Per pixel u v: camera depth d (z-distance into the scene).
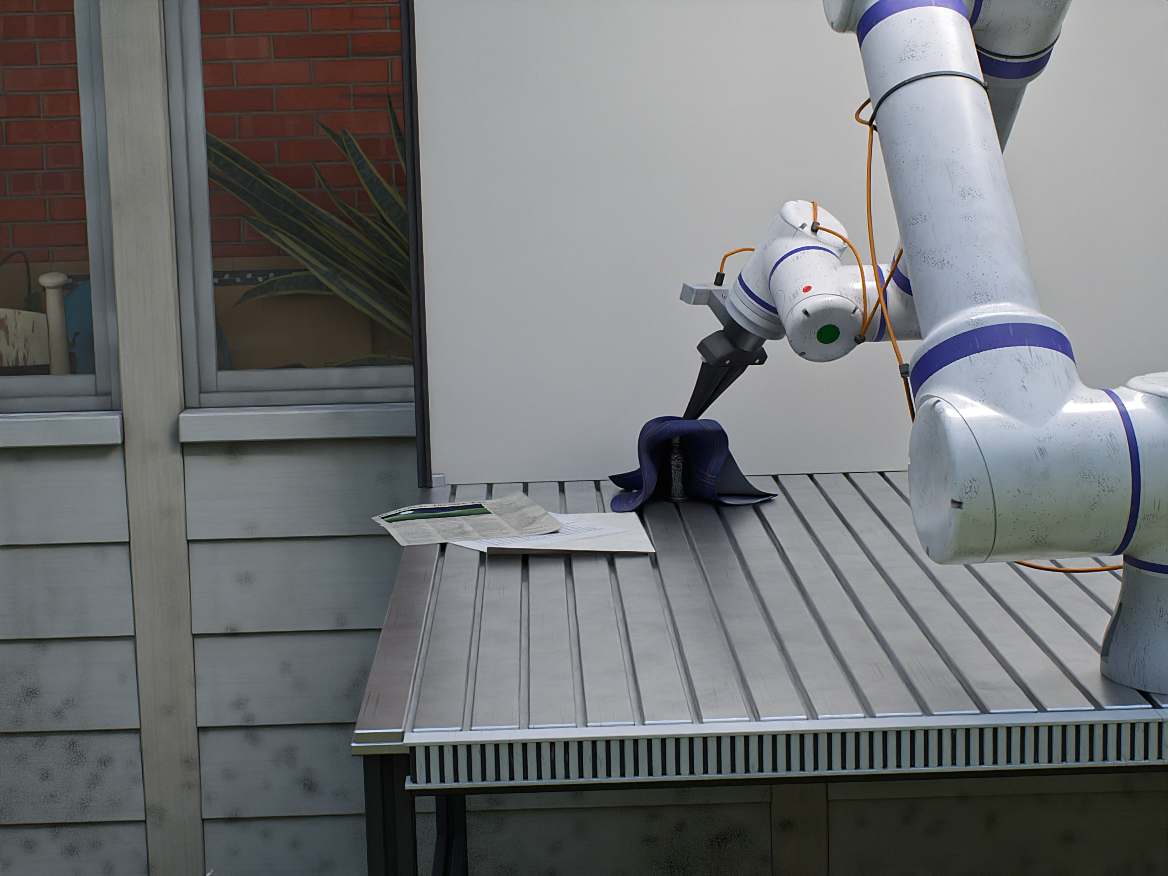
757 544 2.838
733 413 3.328
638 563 2.743
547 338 3.304
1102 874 3.628
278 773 3.586
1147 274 3.313
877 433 3.338
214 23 6.066
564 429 3.325
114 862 3.605
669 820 3.610
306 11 6.065
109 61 3.411
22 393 3.528
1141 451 2.056
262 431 3.479
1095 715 2.046
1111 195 3.294
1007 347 2.096
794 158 3.274
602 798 3.597
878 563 2.715
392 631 2.427
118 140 3.429
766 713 2.070
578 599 2.556
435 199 3.270
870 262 3.300
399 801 2.069
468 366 3.307
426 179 3.265
